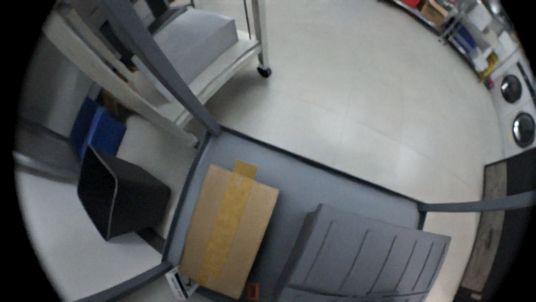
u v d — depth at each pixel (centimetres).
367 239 21.2
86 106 45.1
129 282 17.2
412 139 63.9
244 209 31.8
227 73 47.6
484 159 60.4
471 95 77.7
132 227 35.1
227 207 31.7
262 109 66.6
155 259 36.8
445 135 64.9
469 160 60.6
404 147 62.8
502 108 63.1
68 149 43.1
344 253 21.1
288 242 38.8
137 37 11.3
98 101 64.0
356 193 42.1
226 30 41.6
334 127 64.8
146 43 13.1
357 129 64.7
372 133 64.3
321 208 23.2
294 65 73.0
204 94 45.6
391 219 39.7
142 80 46.7
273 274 36.2
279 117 65.7
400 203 40.8
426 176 59.0
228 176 33.4
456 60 90.6
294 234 39.4
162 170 59.7
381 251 20.8
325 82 70.6
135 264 27.8
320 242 21.7
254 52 50.9
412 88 72.3
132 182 35.1
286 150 42.2
